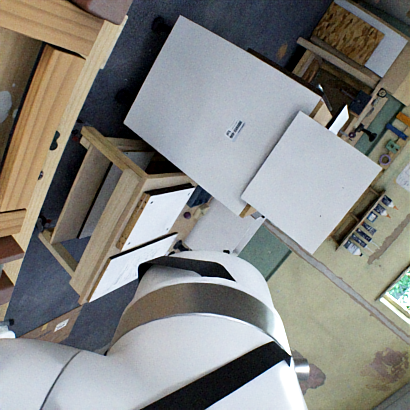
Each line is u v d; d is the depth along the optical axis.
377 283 3.306
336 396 3.627
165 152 1.419
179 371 0.082
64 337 3.095
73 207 1.530
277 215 1.196
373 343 3.378
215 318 0.104
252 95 1.217
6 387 0.064
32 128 0.345
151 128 1.438
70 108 0.445
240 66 1.223
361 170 1.046
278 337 0.113
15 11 0.248
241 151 1.263
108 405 0.067
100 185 1.587
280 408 0.077
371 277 3.329
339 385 3.598
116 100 1.566
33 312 2.275
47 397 0.066
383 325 3.313
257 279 0.164
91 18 0.312
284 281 3.783
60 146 0.477
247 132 1.243
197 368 0.084
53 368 0.074
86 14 0.304
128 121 1.492
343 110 1.505
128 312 0.124
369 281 3.343
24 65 0.344
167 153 1.415
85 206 1.608
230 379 0.080
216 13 1.725
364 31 2.879
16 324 2.178
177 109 1.369
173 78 1.360
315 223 1.136
